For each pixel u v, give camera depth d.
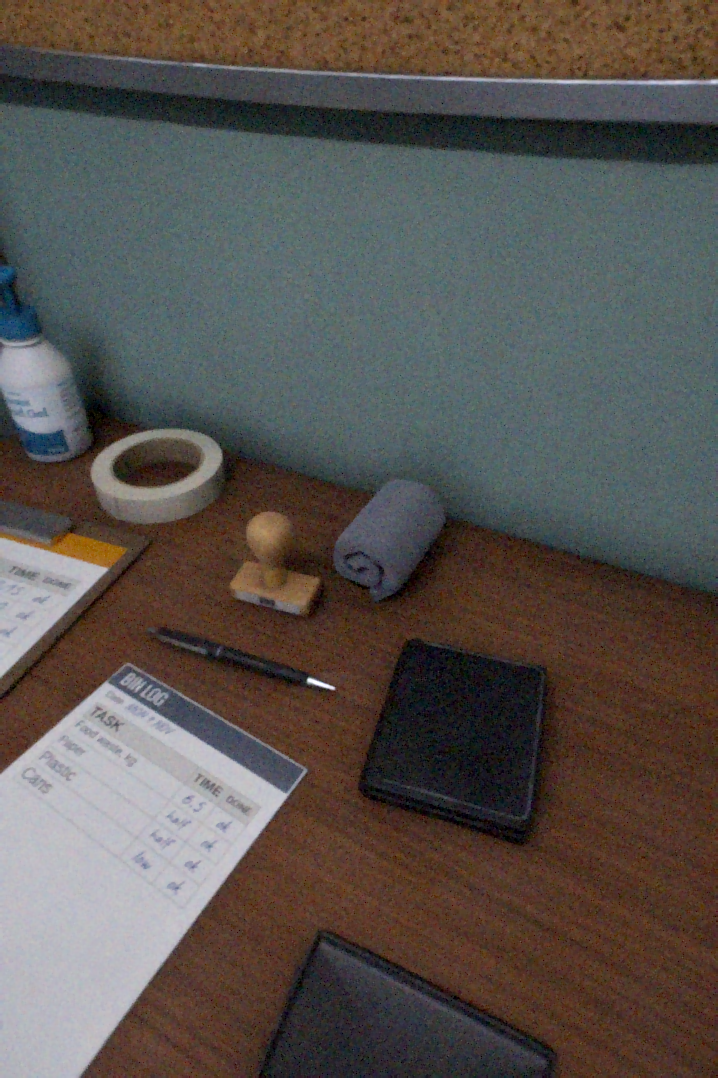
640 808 0.386
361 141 0.451
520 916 0.345
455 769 0.385
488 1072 0.299
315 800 0.393
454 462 0.558
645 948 0.335
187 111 0.499
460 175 0.434
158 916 0.346
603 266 0.424
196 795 0.394
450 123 0.421
